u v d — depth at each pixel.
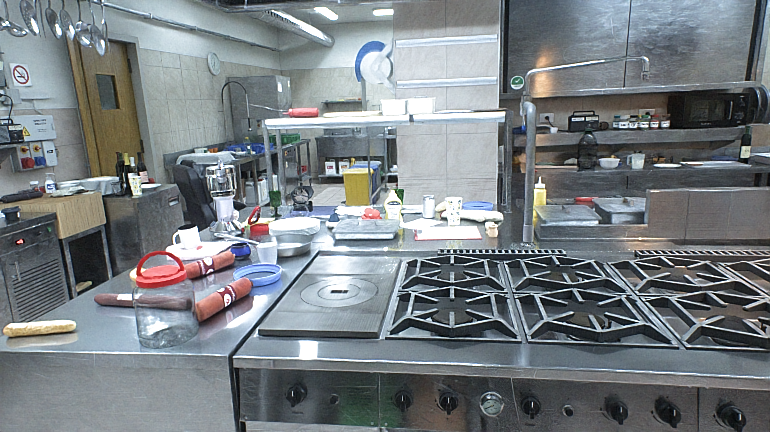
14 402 1.515
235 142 7.414
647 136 4.292
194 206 3.886
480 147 4.103
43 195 3.800
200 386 1.421
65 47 4.476
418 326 1.499
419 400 1.373
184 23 6.414
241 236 2.611
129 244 3.952
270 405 1.432
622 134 4.314
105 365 1.441
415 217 2.876
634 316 1.484
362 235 2.449
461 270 2.103
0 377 1.501
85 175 4.672
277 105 7.555
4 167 3.862
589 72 4.224
